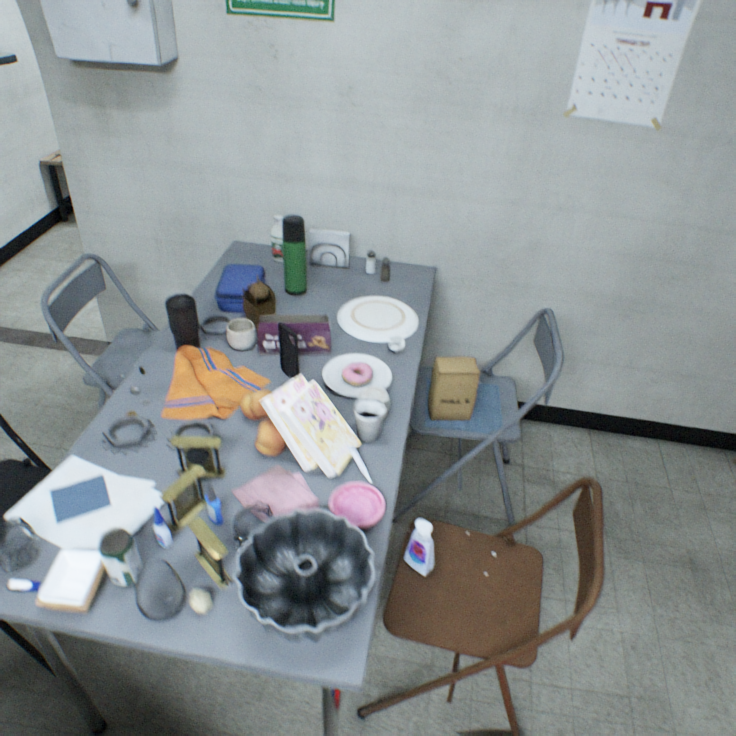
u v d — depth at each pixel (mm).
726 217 2050
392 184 2166
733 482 2529
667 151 1948
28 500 1322
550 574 2126
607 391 2592
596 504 1360
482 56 1861
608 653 1908
